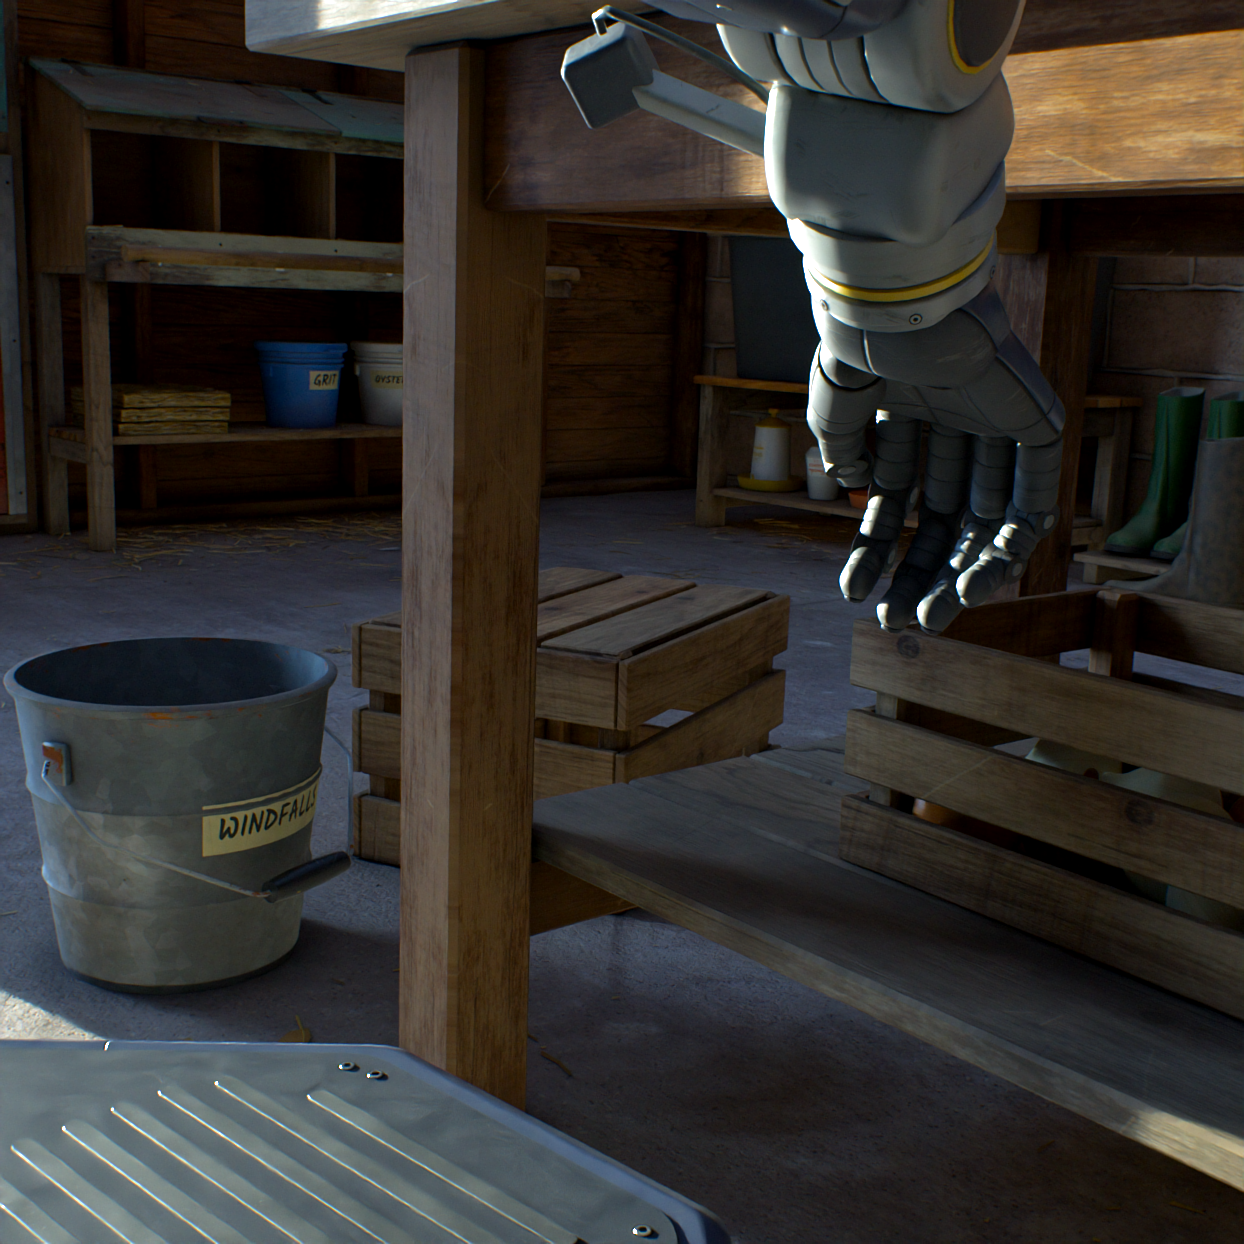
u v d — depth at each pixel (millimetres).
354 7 939
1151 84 636
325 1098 684
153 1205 602
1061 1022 850
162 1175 623
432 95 990
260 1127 661
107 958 1348
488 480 1030
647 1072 1249
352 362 4299
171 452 4093
